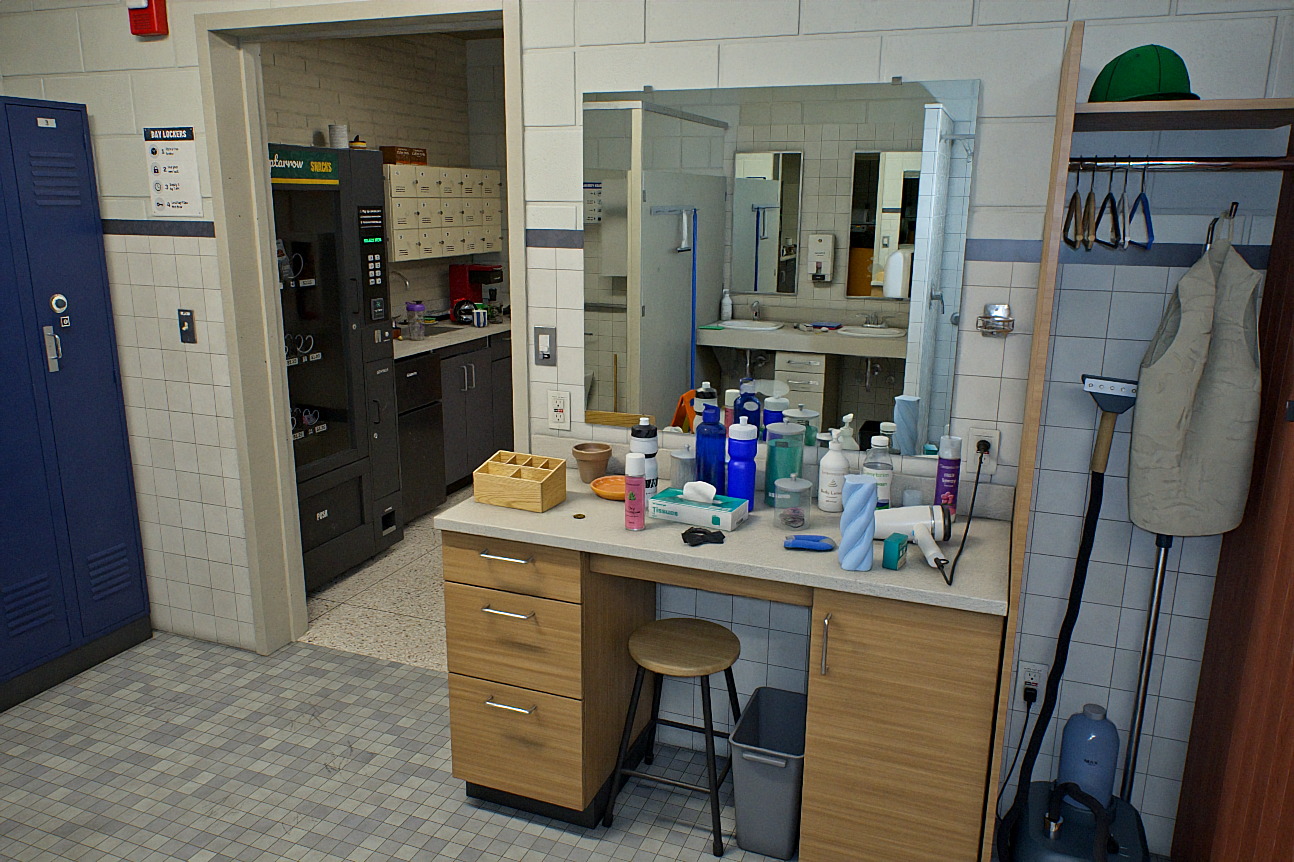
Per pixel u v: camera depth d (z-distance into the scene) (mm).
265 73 4471
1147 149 2120
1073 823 2266
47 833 2504
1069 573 2385
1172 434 1956
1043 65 2157
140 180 3204
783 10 2334
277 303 3350
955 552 2177
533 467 2481
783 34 2347
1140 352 2215
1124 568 2334
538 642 2382
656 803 2649
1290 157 1783
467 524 2353
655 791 2703
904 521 2208
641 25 2470
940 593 1956
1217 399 1935
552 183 2660
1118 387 2114
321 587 4082
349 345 4013
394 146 5150
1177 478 1986
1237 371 1913
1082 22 1640
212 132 3035
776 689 2634
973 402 2377
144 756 2849
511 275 2758
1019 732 2523
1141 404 1977
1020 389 2330
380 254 4138
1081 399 2284
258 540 3375
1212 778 2103
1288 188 1979
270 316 3304
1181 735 2373
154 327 3330
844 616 2068
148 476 3507
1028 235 2247
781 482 2318
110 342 3319
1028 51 2162
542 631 2370
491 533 2333
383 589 4067
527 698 2434
